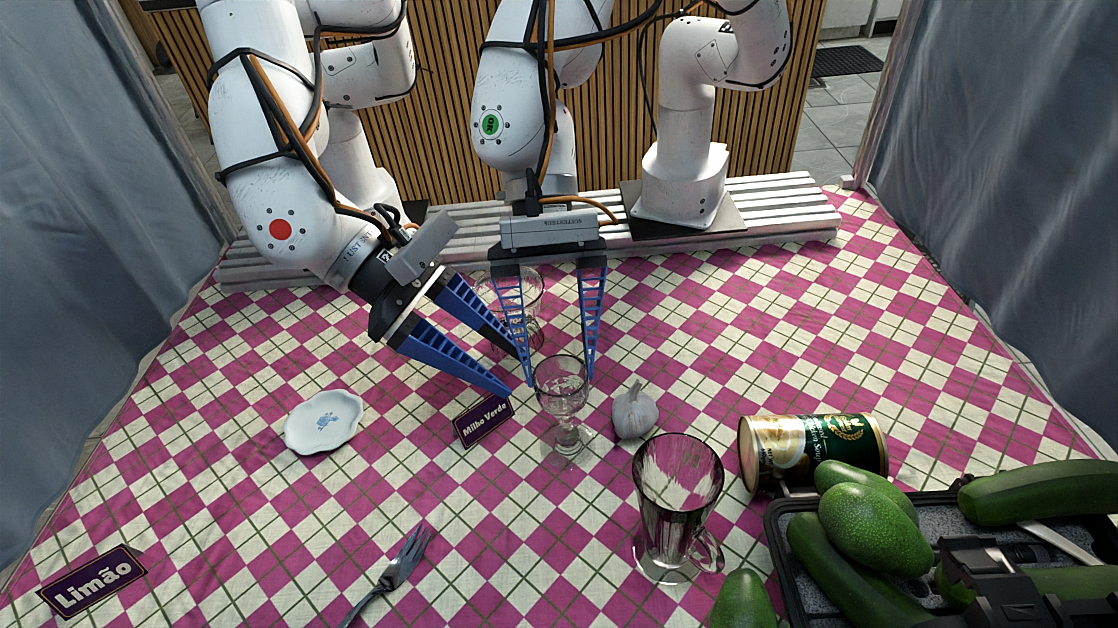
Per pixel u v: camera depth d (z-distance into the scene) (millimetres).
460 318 616
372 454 676
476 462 656
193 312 900
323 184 475
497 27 499
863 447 549
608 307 835
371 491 639
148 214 860
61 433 686
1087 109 596
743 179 993
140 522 632
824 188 1026
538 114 506
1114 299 582
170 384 786
